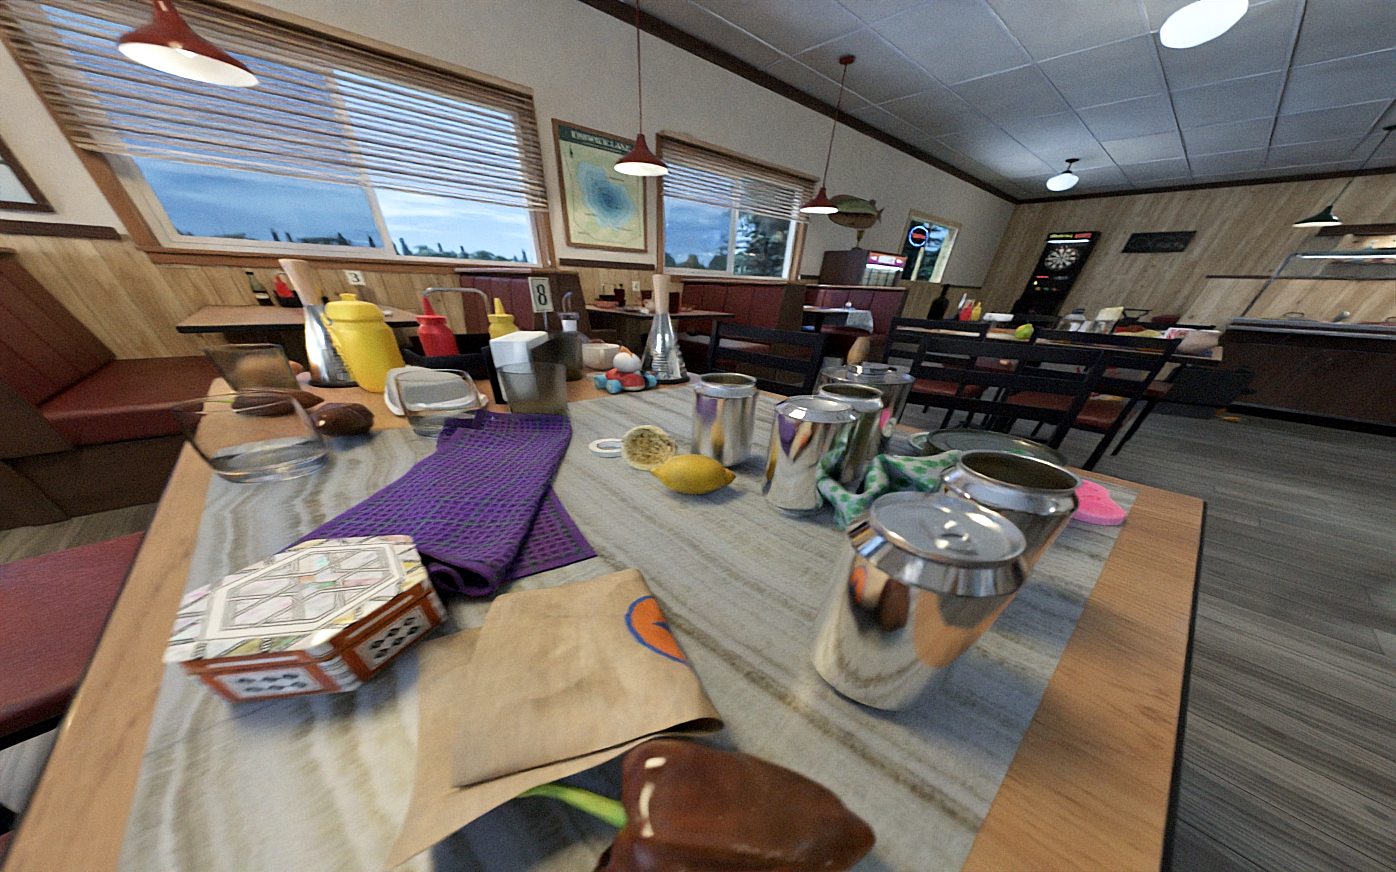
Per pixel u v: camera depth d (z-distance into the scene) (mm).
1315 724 852
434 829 128
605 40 2552
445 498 349
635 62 2706
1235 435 2707
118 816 150
